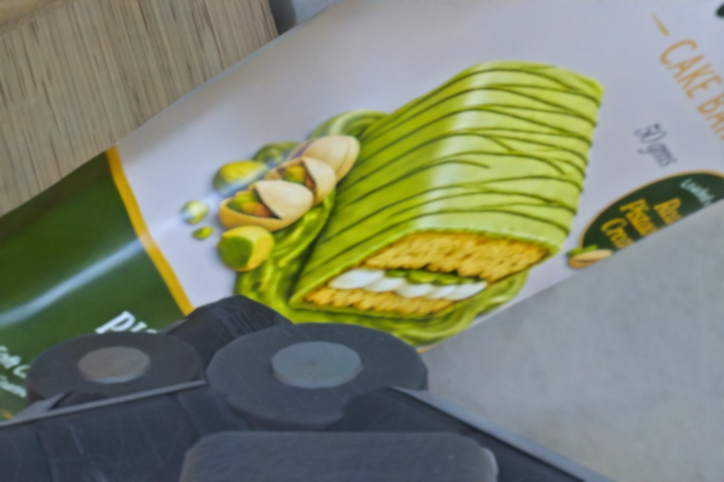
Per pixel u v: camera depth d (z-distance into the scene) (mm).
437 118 237
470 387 433
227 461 73
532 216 255
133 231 244
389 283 260
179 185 242
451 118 237
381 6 236
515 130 240
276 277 255
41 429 123
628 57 233
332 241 252
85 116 352
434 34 229
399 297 263
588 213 257
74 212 249
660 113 243
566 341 419
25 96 337
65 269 247
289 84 239
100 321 253
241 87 244
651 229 262
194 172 242
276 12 448
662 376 408
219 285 253
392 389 126
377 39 234
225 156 240
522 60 230
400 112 235
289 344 135
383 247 255
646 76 236
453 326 273
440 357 437
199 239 245
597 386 416
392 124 236
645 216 260
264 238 249
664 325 406
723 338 399
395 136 238
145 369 181
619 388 414
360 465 73
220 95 246
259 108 240
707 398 403
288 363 130
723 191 258
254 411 124
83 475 119
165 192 243
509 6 225
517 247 259
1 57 333
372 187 245
